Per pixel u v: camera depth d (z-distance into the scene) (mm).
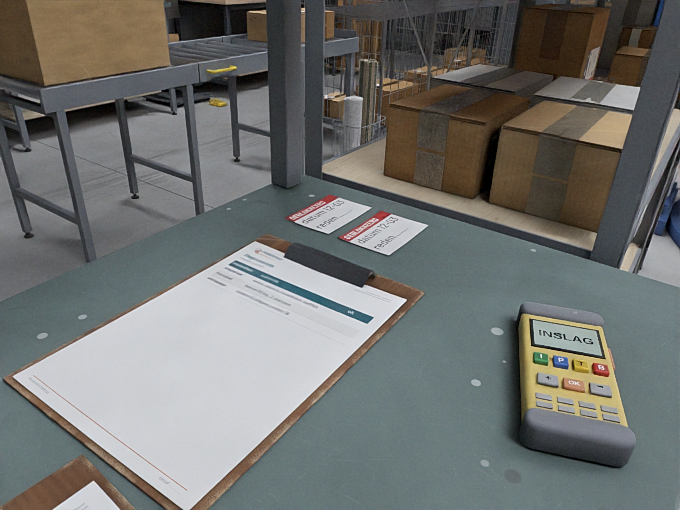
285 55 718
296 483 361
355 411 421
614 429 378
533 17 1096
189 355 467
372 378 455
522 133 722
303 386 438
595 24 1074
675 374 472
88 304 533
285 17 695
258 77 6155
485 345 499
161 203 3016
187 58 2612
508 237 697
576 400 406
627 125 756
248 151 3853
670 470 380
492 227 740
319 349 480
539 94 914
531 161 729
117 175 3364
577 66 1087
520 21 1529
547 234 709
